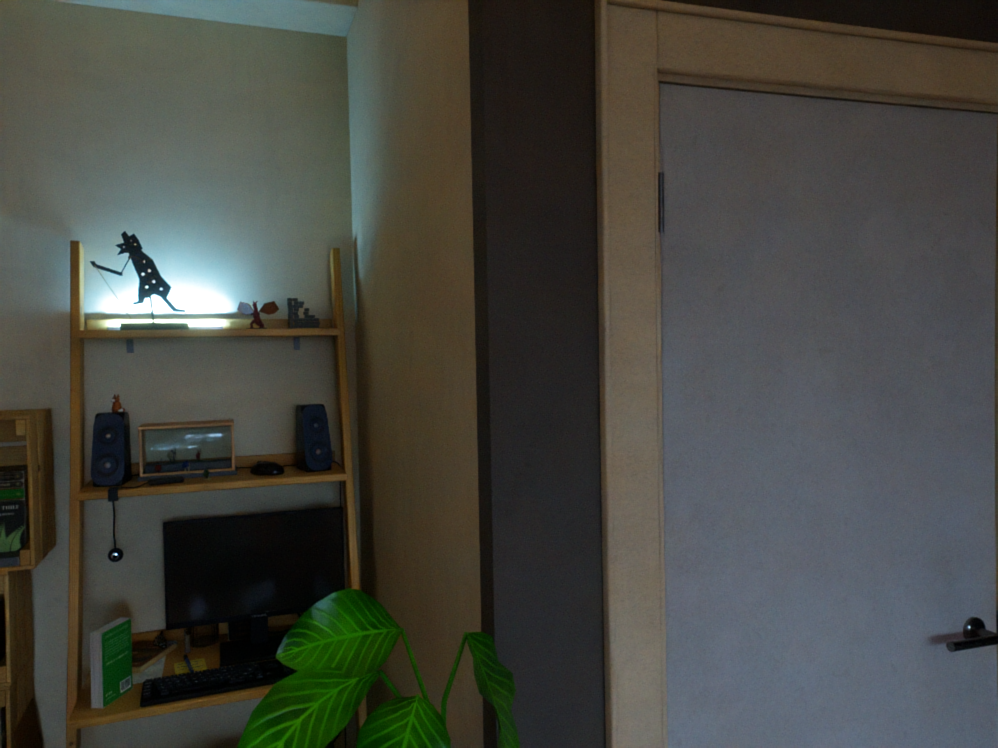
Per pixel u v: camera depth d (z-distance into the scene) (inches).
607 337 50.65
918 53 58.73
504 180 49.23
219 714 94.18
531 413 50.23
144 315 90.33
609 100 50.70
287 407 95.73
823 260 57.54
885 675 60.37
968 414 62.42
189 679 78.82
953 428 61.97
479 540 52.21
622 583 51.93
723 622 55.55
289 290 95.44
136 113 89.57
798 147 56.55
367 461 92.58
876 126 58.74
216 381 93.02
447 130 56.44
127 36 89.11
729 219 54.85
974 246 62.15
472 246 51.72
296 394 96.03
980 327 62.58
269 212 94.47
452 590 58.90
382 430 83.22
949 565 62.18
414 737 38.29
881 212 59.12
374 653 39.19
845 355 58.42
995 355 63.28
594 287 51.45
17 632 80.61
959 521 62.40
